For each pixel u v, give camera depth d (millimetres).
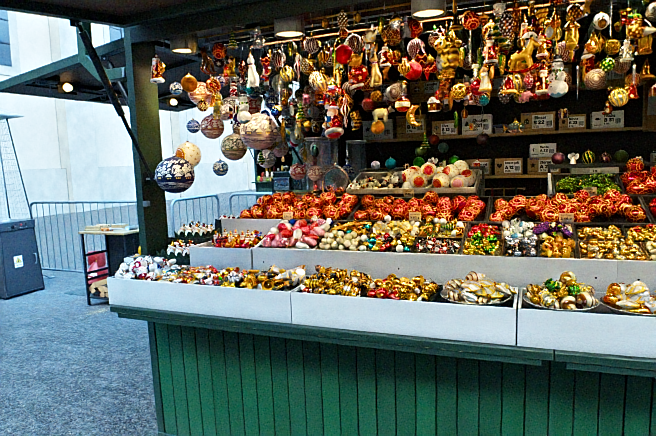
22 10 1566
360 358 1844
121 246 5385
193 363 2161
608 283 1493
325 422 1939
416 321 1481
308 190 2678
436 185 2191
